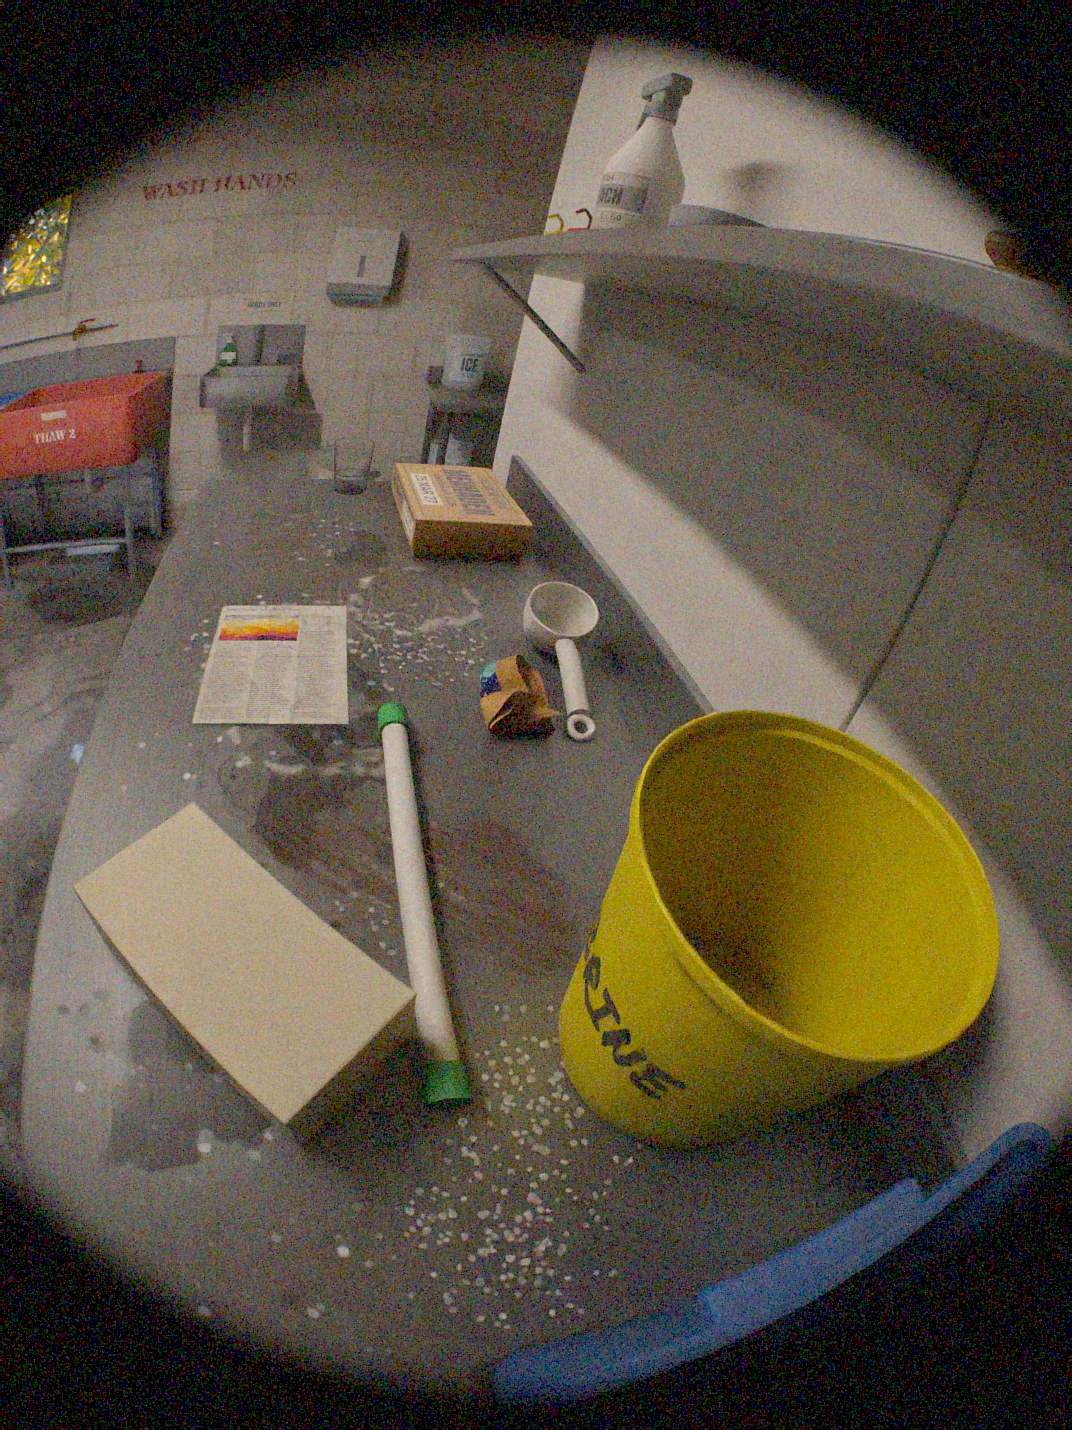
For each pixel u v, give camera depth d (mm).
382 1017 335
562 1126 368
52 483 2343
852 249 150
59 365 1997
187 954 332
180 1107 314
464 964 462
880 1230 172
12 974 1010
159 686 628
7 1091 791
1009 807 314
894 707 421
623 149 437
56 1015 329
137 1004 362
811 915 434
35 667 1808
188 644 695
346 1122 342
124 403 1809
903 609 408
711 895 476
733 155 477
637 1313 252
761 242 195
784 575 540
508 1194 321
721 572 636
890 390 383
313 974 346
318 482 1168
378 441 2827
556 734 699
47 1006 331
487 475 1149
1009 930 301
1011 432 284
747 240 203
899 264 133
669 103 386
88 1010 343
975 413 309
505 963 469
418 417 2797
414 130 1770
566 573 996
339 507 1081
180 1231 241
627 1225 310
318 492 1125
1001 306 103
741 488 590
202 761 562
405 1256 272
